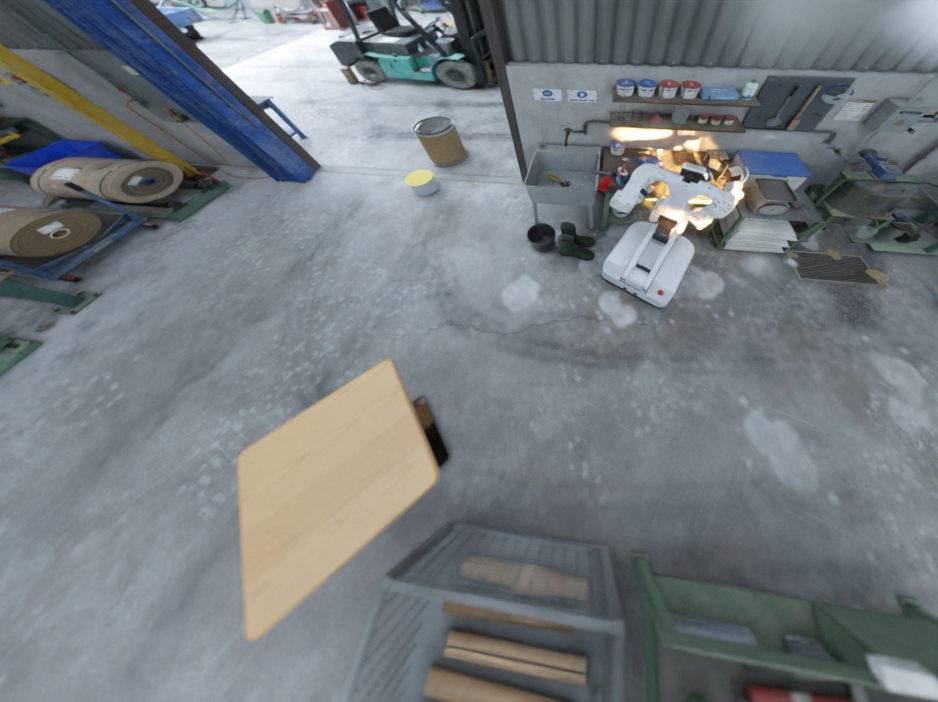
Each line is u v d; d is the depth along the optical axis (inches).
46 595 55.79
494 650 47.10
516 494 64.66
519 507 63.24
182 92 101.29
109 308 96.86
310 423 55.35
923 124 92.25
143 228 121.75
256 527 46.00
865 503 63.00
